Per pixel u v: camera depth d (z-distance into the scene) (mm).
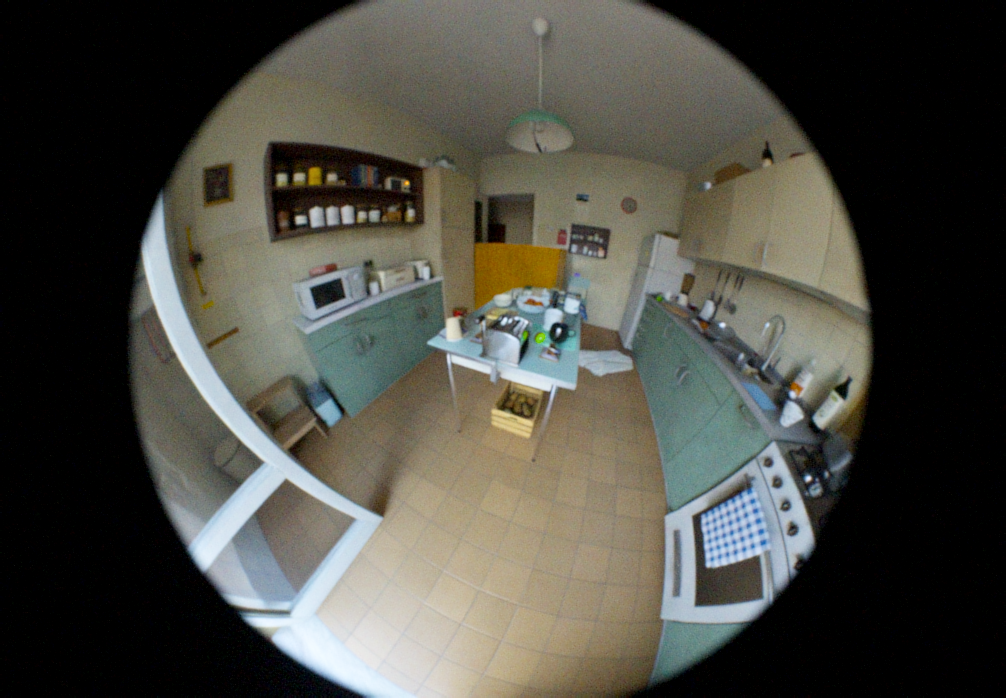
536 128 601
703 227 992
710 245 934
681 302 1591
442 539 669
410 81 576
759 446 280
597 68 407
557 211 2465
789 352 365
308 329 794
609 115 914
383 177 1203
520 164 2253
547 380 691
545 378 690
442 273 1885
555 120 480
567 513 803
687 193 1457
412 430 1263
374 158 925
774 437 219
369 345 1253
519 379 838
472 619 329
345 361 1111
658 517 663
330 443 1023
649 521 660
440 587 451
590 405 1538
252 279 586
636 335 2028
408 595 384
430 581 469
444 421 1366
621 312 2803
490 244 2174
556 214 2495
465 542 669
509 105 1033
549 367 737
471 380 1800
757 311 654
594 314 3024
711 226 878
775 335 485
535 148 783
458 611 358
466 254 2178
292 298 903
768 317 548
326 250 1051
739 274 827
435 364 1993
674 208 1687
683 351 1056
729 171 492
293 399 1002
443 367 1955
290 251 786
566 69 492
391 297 1392
